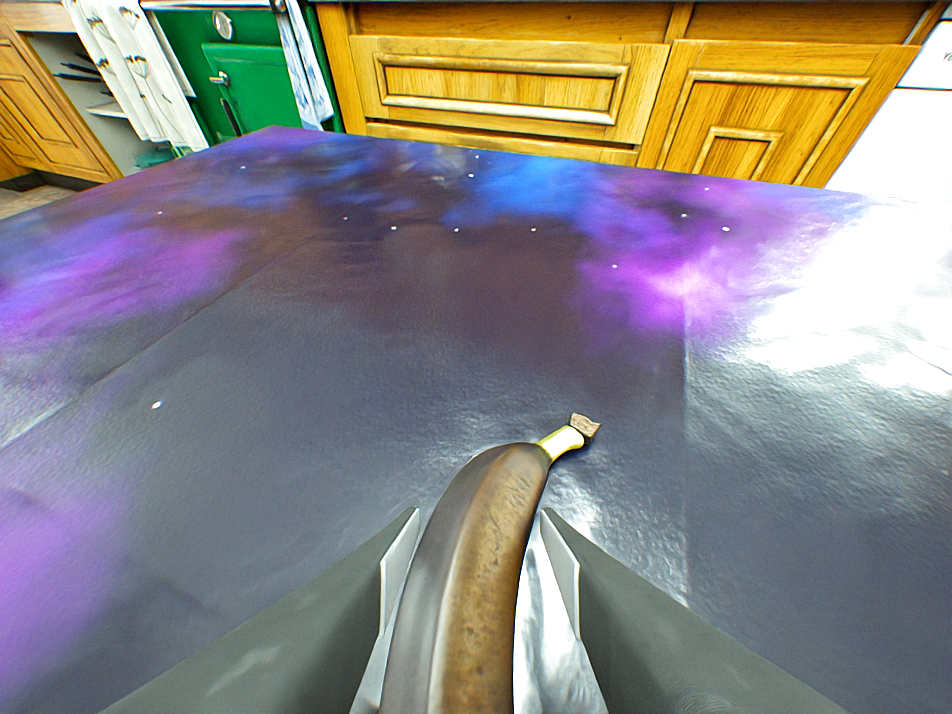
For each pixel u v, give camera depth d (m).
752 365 0.211
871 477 0.162
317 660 0.050
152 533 0.148
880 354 0.216
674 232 0.325
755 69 0.766
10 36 1.508
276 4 0.931
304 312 0.249
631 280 0.273
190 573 0.138
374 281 0.274
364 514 0.153
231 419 0.187
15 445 0.177
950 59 0.669
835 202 0.367
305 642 0.051
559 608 0.129
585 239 0.317
